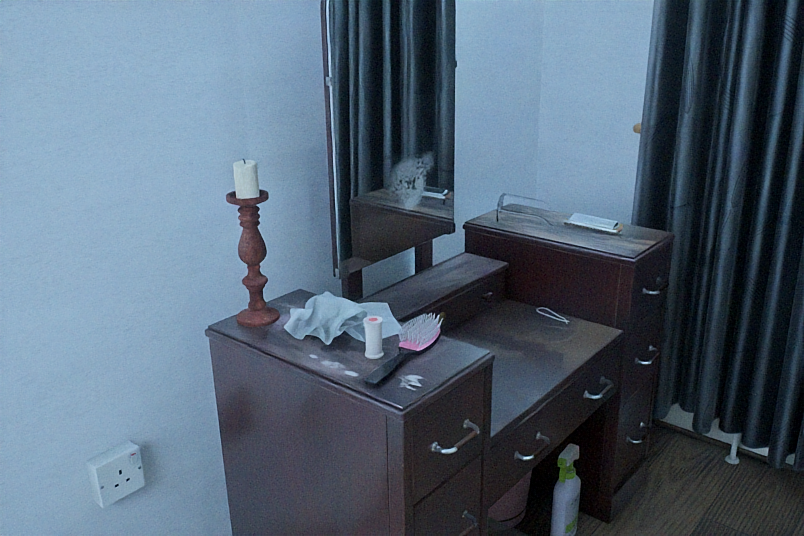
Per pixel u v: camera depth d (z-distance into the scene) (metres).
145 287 1.309
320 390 1.145
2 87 1.054
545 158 2.275
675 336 2.024
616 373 1.683
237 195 1.243
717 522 1.836
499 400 1.389
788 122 1.724
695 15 1.722
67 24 1.106
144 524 1.418
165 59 1.244
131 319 1.301
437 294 1.631
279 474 1.288
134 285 1.291
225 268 1.439
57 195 1.151
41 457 1.223
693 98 1.785
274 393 1.228
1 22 1.034
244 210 1.248
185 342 1.403
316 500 1.238
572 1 2.080
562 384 1.461
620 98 2.070
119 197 1.233
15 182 1.097
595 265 1.666
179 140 1.299
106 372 1.284
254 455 1.324
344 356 1.190
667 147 1.936
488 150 2.069
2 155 1.074
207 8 1.285
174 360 1.392
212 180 1.372
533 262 1.770
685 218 1.894
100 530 1.343
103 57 1.160
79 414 1.261
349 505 1.182
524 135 2.202
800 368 1.781
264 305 1.318
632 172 2.109
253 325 1.298
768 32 1.715
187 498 1.488
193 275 1.384
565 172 2.245
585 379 1.548
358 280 1.598
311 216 1.590
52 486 1.249
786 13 1.645
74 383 1.241
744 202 1.855
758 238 1.823
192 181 1.338
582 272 1.692
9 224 1.103
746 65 1.682
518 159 2.204
